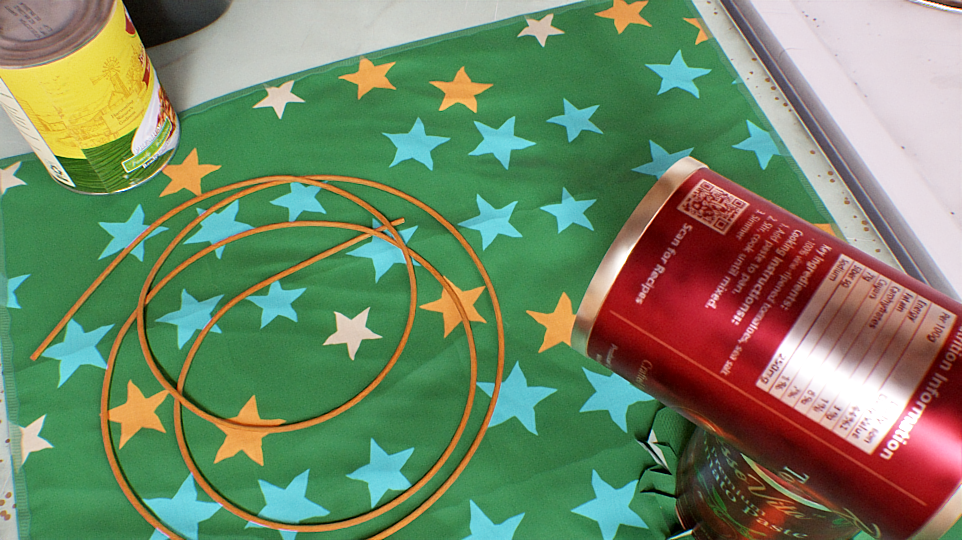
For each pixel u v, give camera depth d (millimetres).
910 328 241
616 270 262
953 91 508
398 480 411
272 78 535
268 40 551
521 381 434
